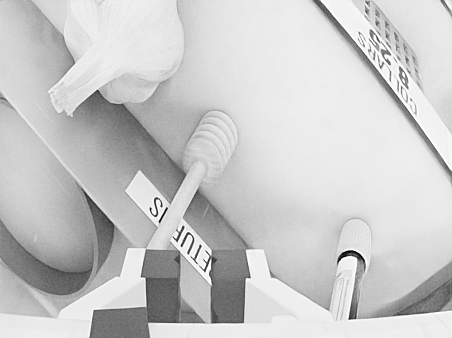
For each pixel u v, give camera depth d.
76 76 0.177
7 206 0.341
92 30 0.187
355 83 0.205
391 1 0.474
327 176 0.233
